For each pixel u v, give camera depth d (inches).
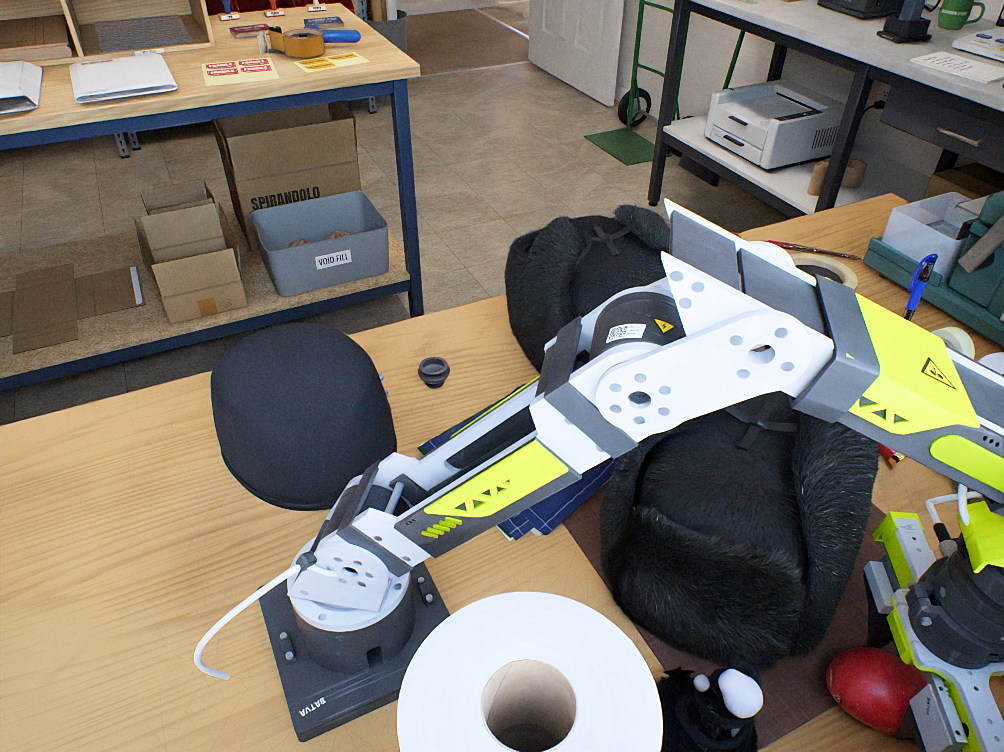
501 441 19.60
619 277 32.07
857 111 86.16
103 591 25.89
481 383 34.96
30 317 86.15
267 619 24.42
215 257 82.97
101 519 28.37
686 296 13.16
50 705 22.71
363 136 151.00
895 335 14.60
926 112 78.93
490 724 15.07
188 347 95.07
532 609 15.22
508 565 26.92
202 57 79.57
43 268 94.85
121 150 140.13
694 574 21.82
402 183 86.71
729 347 13.46
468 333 38.08
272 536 27.83
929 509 20.43
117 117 68.50
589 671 14.18
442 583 26.29
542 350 33.88
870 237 46.53
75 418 32.78
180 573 26.50
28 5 84.23
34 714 22.49
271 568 26.71
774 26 91.65
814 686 23.37
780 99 111.79
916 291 34.32
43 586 26.02
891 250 41.32
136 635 24.58
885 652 22.23
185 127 153.80
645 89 159.78
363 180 134.66
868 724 21.69
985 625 17.35
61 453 31.09
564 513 28.58
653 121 159.30
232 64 77.56
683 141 115.22
